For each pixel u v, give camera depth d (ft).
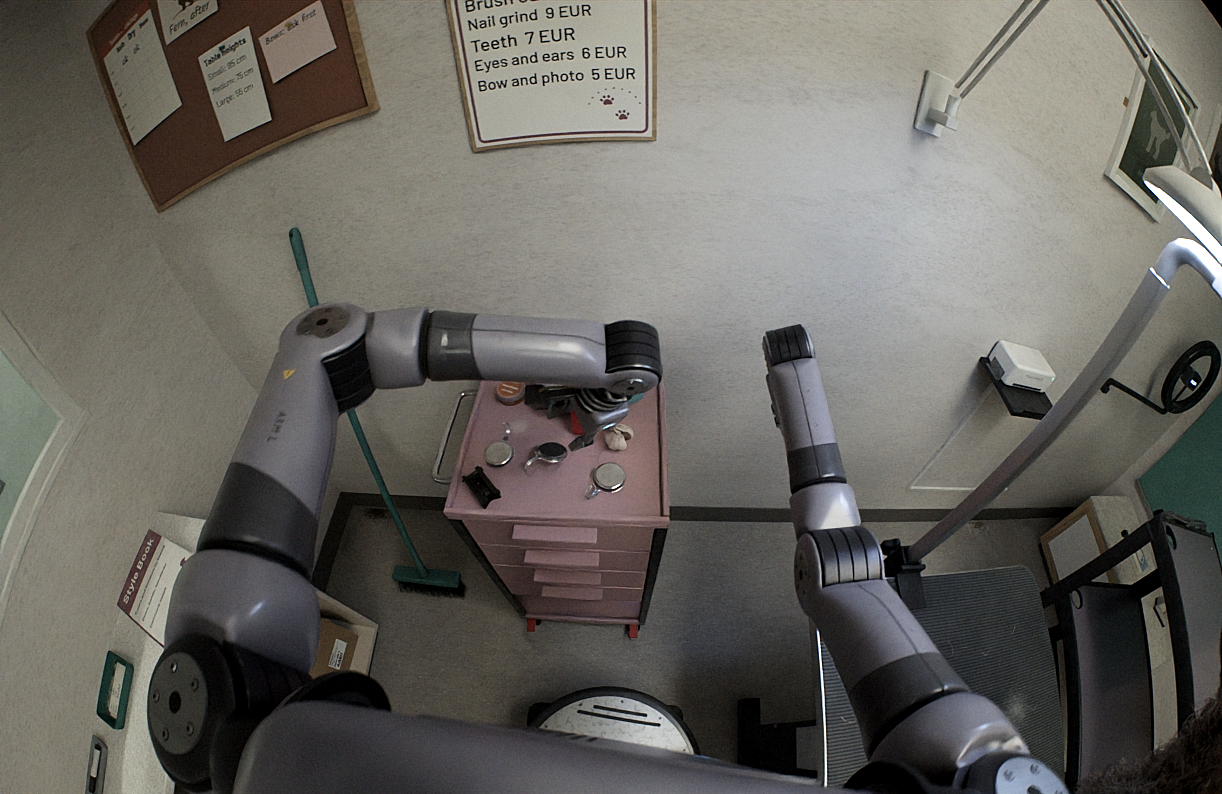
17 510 1.158
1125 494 3.521
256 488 0.767
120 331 2.004
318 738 0.355
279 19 1.058
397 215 2.337
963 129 1.365
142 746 1.480
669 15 1.304
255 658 0.597
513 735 0.476
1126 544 1.637
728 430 3.966
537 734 0.547
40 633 1.189
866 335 2.836
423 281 2.791
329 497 5.342
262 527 0.732
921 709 0.632
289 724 0.365
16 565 1.070
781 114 1.668
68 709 1.259
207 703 0.462
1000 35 0.616
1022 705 1.539
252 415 0.896
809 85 1.486
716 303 2.820
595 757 0.401
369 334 1.159
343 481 5.348
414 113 1.771
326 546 5.227
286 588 0.701
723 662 4.477
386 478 5.180
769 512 5.181
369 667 4.539
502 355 1.291
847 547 1.268
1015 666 1.688
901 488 4.545
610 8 1.283
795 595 4.829
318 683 0.538
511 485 2.730
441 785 0.332
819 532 1.360
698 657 4.536
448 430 2.983
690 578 5.067
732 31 1.327
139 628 1.964
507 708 4.327
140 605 1.980
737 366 3.293
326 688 0.570
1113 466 3.498
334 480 5.348
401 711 4.294
